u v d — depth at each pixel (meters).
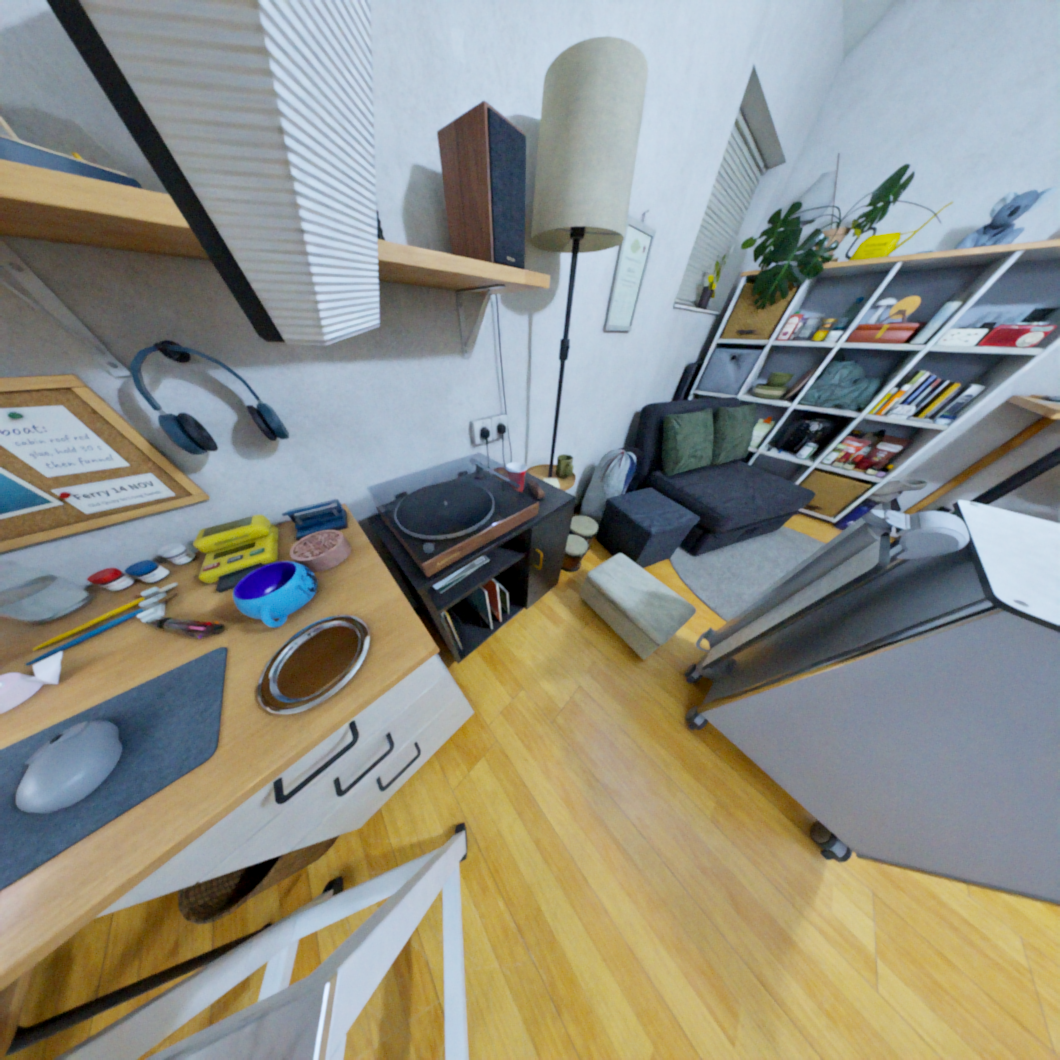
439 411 0.771
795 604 0.552
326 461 0.634
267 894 0.614
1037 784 0.358
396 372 0.639
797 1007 0.521
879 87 1.253
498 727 0.879
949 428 1.341
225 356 0.446
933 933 0.589
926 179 1.271
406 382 0.667
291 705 0.314
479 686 0.979
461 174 0.452
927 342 1.301
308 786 0.378
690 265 1.463
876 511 0.480
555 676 1.013
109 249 0.337
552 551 0.991
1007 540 0.406
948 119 1.181
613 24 0.578
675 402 1.621
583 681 1.000
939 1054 0.489
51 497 0.394
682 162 0.918
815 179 1.480
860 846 0.606
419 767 0.735
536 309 0.819
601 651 1.095
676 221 1.055
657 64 0.687
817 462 1.753
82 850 0.231
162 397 0.423
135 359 0.359
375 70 0.403
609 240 0.692
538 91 0.549
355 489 0.719
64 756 0.255
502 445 0.978
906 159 1.283
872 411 1.507
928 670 0.393
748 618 0.714
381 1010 0.512
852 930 0.590
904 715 0.439
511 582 1.124
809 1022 0.510
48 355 0.345
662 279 1.193
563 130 0.490
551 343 0.933
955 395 1.366
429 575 0.570
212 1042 0.164
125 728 0.299
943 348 1.257
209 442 0.436
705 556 1.563
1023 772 0.363
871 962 0.560
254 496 0.573
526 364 0.905
